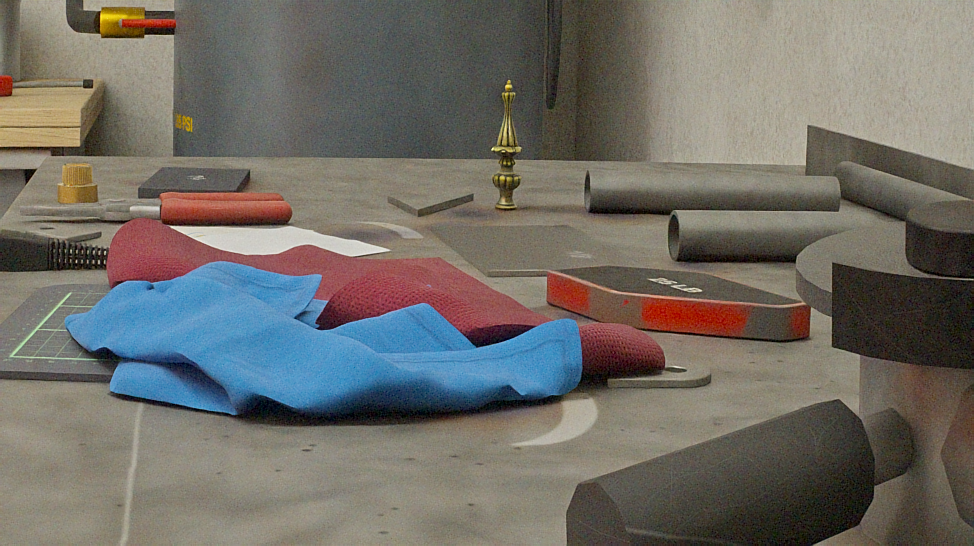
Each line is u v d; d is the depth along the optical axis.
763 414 0.594
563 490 0.498
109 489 0.477
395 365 0.565
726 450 0.398
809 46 1.527
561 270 0.783
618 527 0.373
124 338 0.596
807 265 0.460
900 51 1.324
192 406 0.568
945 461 0.428
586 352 0.617
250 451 0.524
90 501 0.465
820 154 1.329
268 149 1.782
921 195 1.088
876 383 0.448
